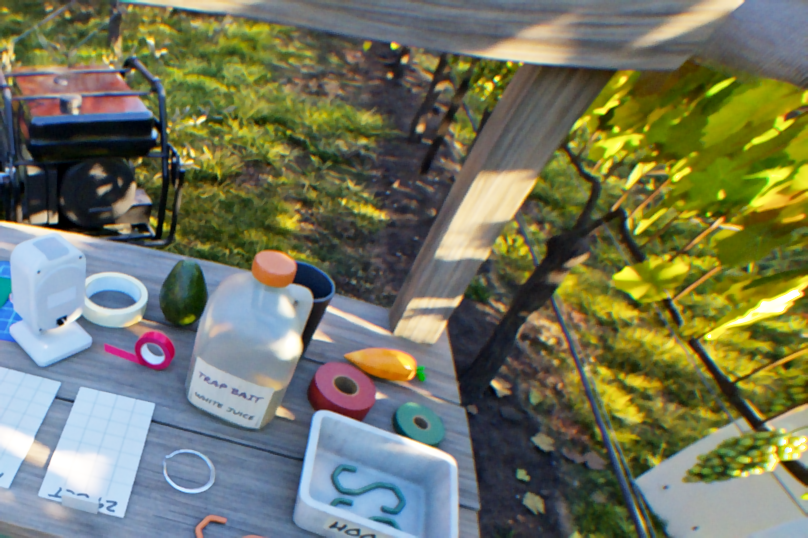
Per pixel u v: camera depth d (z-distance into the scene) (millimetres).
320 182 2832
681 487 1590
